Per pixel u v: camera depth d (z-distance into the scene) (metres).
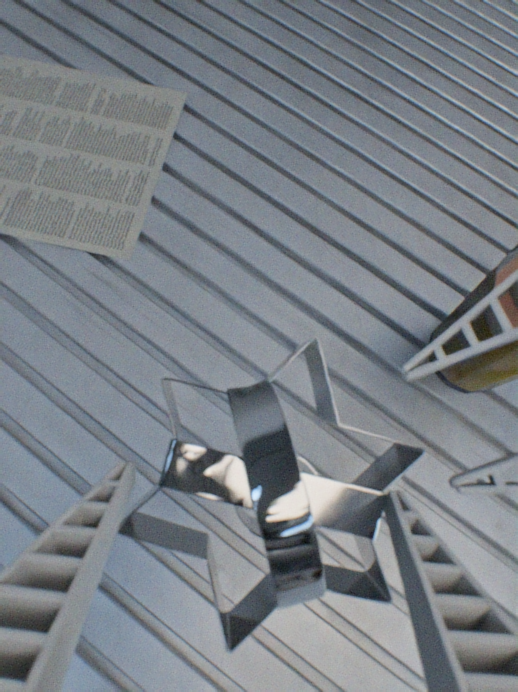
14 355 0.374
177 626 0.308
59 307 0.382
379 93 0.525
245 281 0.412
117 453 0.346
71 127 0.452
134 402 0.362
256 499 0.116
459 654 0.099
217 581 0.155
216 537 0.332
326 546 0.350
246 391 0.139
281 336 0.403
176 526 0.160
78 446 0.343
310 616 0.320
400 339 0.410
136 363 0.372
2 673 0.092
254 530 0.143
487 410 0.395
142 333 0.382
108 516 0.119
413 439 0.390
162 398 0.364
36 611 0.097
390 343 0.407
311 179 0.465
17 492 0.326
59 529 0.114
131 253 0.408
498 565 0.348
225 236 0.427
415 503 0.358
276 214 0.443
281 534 0.115
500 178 0.499
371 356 0.411
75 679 0.290
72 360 0.367
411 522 0.133
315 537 0.116
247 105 0.492
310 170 0.469
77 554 0.116
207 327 0.391
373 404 0.392
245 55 0.530
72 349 0.382
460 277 0.443
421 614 0.108
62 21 0.508
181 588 0.317
